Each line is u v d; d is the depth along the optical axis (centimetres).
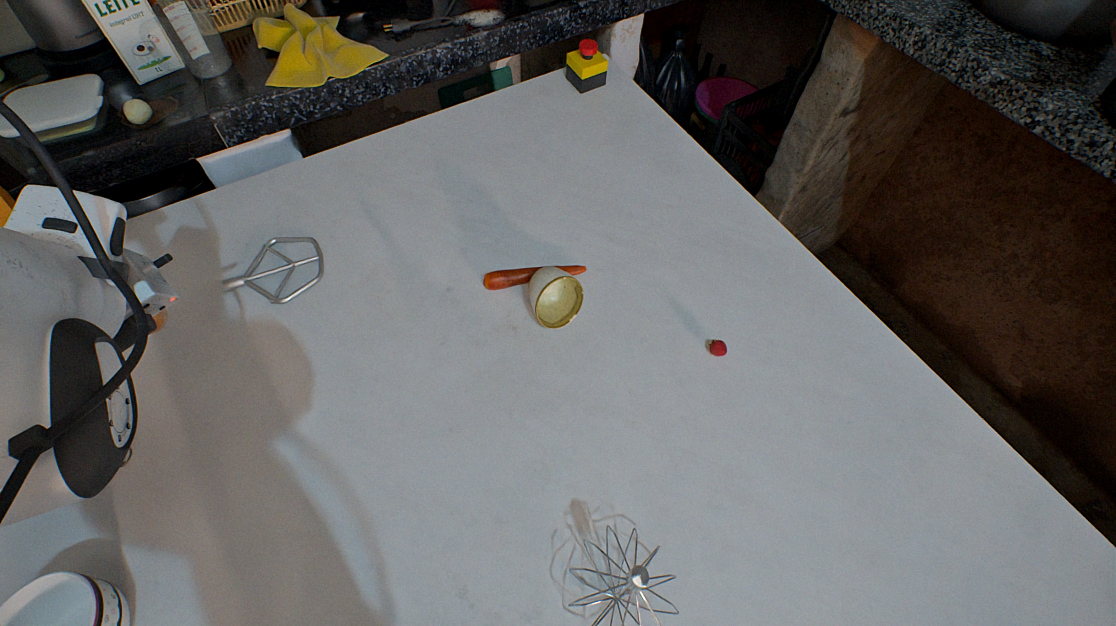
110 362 34.4
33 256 30.7
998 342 154.7
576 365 71.8
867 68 114.3
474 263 82.0
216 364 71.8
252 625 54.4
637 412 67.9
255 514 60.7
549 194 90.8
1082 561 57.9
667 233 85.6
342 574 57.1
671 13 205.6
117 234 41.4
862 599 55.8
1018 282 144.1
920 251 166.7
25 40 101.5
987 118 136.6
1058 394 145.4
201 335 74.5
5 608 49.0
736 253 83.2
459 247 83.9
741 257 82.7
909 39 98.8
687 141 98.9
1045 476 145.2
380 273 80.9
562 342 73.8
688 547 58.7
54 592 52.5
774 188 147.2
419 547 58.7
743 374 71.0
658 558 58.0
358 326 75.4
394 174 93.7
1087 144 81.1
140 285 44.9
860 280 184.1
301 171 94.1
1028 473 63.4
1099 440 140.3
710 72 223.2
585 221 87.1
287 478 63.0
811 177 139.9
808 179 139.9
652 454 64.7
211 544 58.9
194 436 66.0
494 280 77.0
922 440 65.7
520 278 77.8
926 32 95.8
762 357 72.5
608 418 67.4
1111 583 56.6
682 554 58.3
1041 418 151.4
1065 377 142.1
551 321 74.8
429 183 92.3
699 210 88.6
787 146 138.5
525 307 77.2
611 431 66.4
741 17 197.8
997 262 147.1
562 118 102.9
